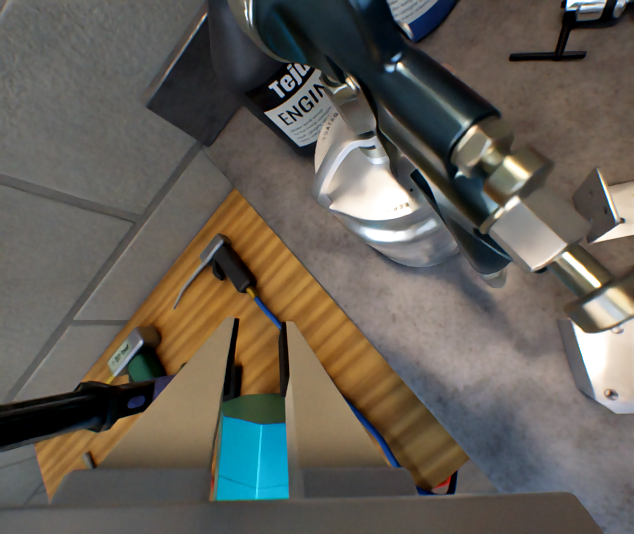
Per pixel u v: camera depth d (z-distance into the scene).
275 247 0.502
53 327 0.527
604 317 0.061
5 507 0.051
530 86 0.289
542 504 0.067
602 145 0.260
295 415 0.100
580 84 0.273
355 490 0.080
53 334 0.538
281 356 0.130
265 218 0.394
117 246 0.497
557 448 0.245
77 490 0.069
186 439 0.086
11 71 0.295
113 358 0.564
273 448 0.333
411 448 0.379
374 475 0.085
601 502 0.230
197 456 0.083
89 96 0.344
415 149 0.079
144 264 0.555
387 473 0.086
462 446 0.271
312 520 0.057
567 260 0.066
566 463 0.241
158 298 0.597
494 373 0.269
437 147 0.065
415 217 0.182
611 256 0.247
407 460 0.379
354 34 0.074
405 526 0.059
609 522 0.227
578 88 0.273
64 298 0.502
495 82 0.302
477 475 1.017
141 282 0.580
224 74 0.258
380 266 0.324
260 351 0.486
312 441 0.093
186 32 0.351
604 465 0.232
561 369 0.250
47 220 0.405
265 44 0.106
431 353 0.292
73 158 0.375
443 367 0.286
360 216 0.176
